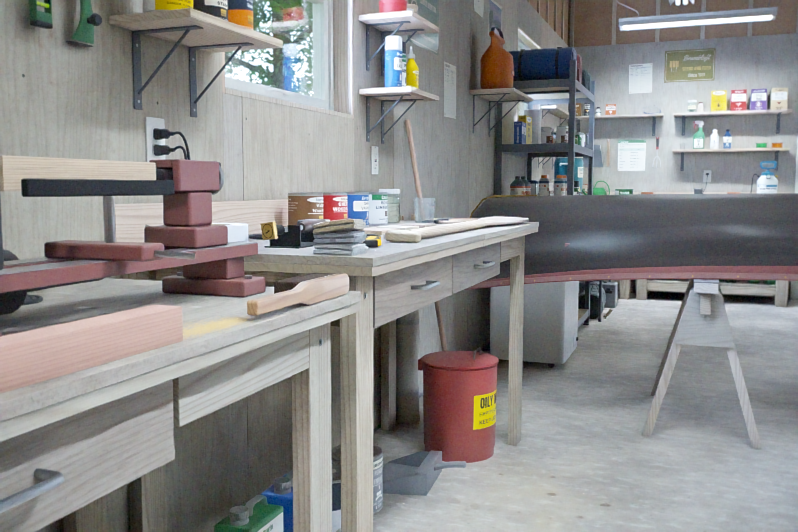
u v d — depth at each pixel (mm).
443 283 2151
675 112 7520
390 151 3377
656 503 2580
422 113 3750
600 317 6071
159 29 1790
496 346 4562
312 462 1437
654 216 3314
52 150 1610
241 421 2328
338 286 1410
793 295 7279
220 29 1803
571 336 4669
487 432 2981
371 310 1675
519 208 3697
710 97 7397
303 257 1599
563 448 3124
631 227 3337
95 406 838
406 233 1942
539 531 2369
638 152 7673
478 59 4655
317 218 2382
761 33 7211
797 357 4808
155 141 1907
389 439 3233
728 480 2784
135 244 1093
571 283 4593
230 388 1171
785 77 7156
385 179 3335
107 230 1121
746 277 3070
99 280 1666
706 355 4863
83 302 1346
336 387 2946
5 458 789
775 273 3029
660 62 7530
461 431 2940
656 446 3149
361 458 1652
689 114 7275
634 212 3379
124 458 956
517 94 4559
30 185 987
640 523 2426
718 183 7438
